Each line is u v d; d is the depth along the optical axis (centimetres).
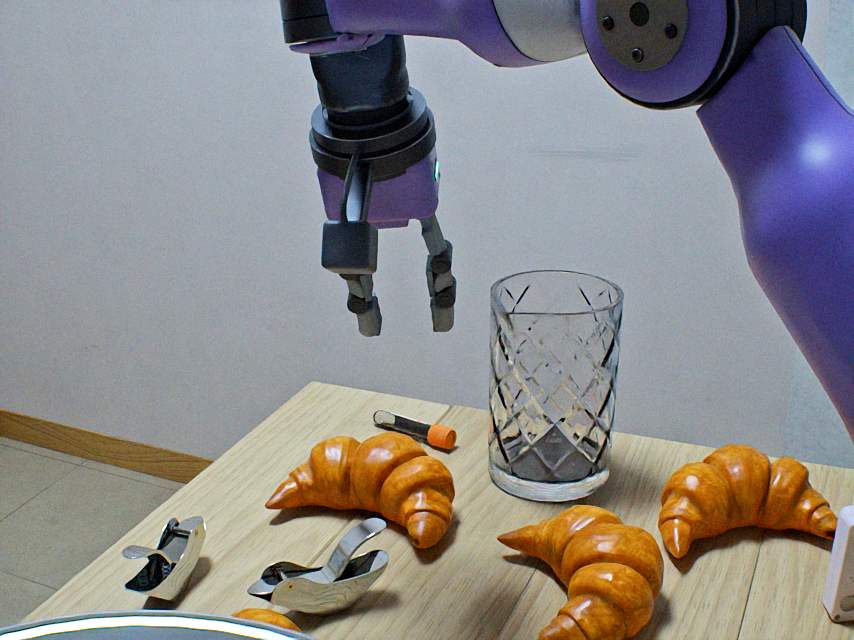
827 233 31.4
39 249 250.0
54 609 67.0
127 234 237.9
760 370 192.0
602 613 62.1
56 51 229.5
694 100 34.8
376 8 45.7
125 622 41.4
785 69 33.4
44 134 238.2
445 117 199.9
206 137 221.5
